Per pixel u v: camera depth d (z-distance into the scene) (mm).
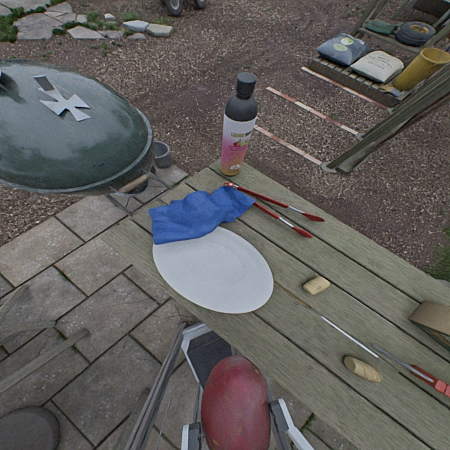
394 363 268
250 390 129
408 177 1357
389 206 1258
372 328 283
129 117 421
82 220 1109
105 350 891
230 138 236
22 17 1802
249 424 114
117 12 1901
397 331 283
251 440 110
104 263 1028
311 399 249
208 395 136
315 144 1416
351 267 314
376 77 1519
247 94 175
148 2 2000
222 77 1642
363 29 1635
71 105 332
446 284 1040
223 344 719
